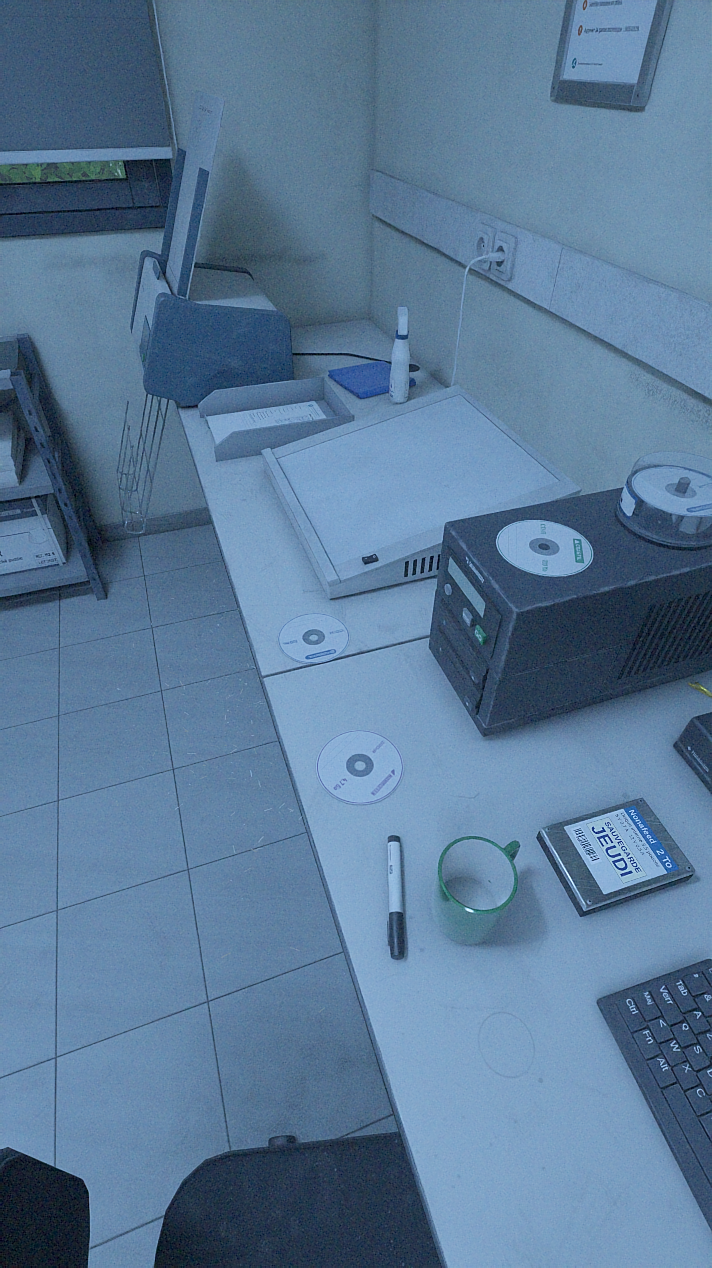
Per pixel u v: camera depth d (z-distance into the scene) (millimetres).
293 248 1958
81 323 1904
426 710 886
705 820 762
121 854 1496
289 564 1135
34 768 1672
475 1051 585
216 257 1904
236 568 1125
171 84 1607
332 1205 707
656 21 866
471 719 875
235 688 1885
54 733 1757
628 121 962
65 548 2169
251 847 1512
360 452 1295
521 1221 501
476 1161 527
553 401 1300
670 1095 549
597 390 1166
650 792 791
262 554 1156
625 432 1121
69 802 1598
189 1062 1190
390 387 1630
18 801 1599
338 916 676
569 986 626
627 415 1107
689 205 895
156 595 2202
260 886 1441
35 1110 1135
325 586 1056
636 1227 499
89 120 1557
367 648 977
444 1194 512
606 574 718
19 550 2035
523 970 637
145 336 1577
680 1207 507
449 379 1721
